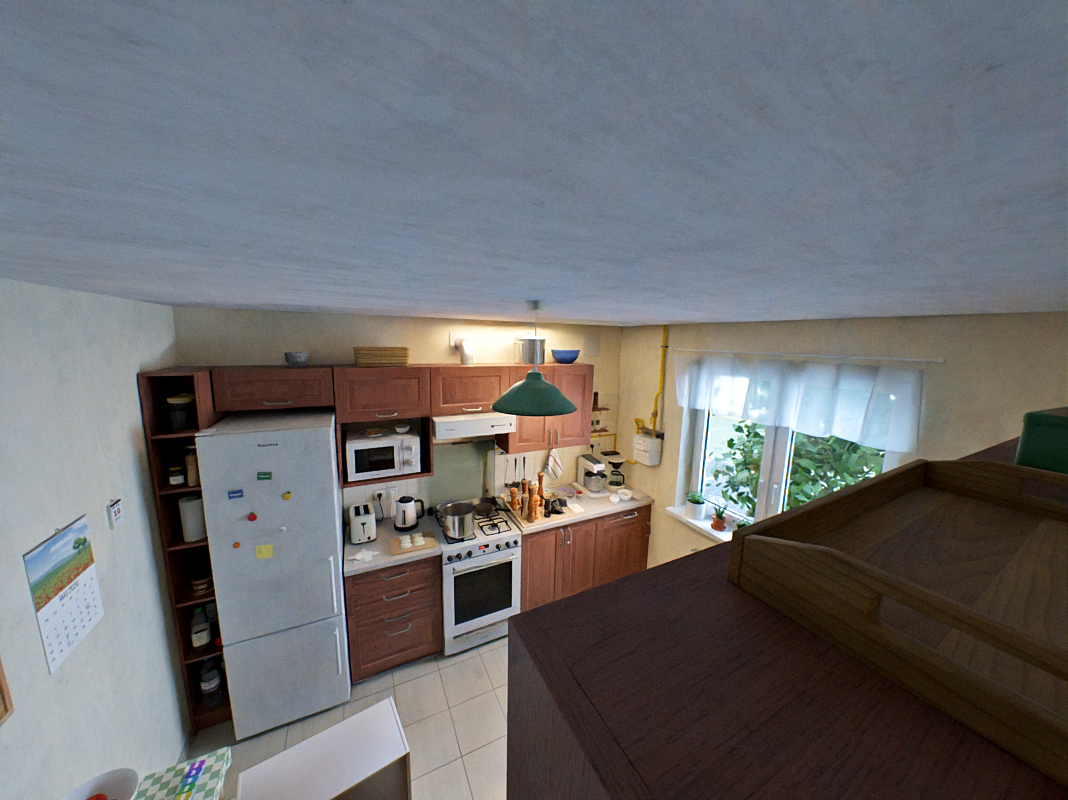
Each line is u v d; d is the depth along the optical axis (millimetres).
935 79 210
